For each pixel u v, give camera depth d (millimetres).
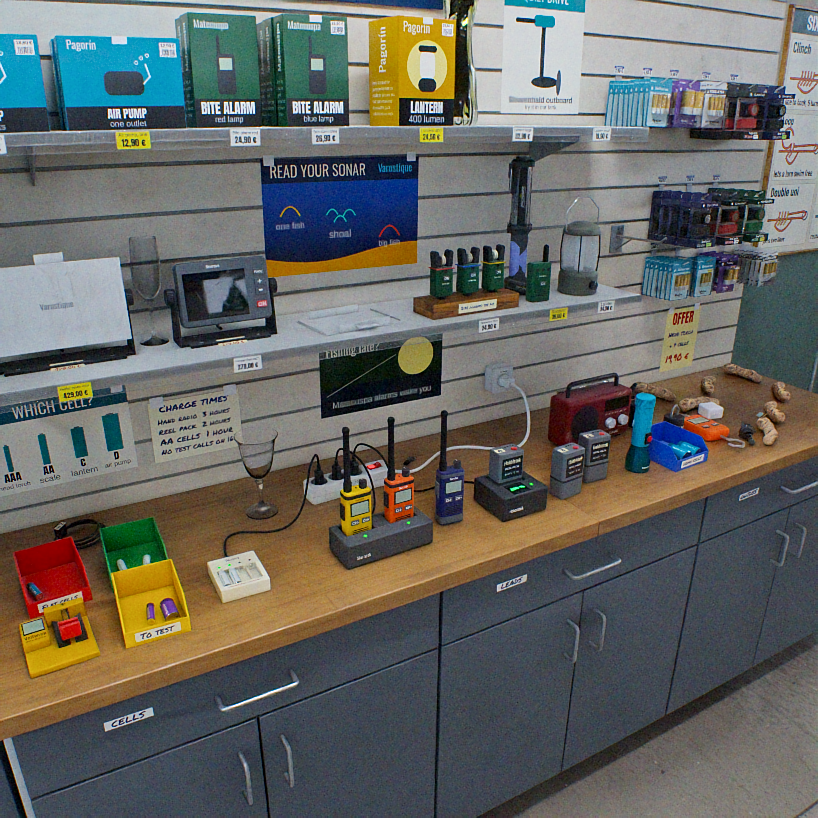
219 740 1313
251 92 1380
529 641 1668
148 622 1269
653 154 2129
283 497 1715
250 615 1307
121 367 1356
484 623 1569
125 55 1205
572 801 1961
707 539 1918
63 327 1334
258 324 1636
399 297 1859
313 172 1639
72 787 1191
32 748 1131
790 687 2352
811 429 2092
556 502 1695
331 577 1418
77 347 1474
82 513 1630
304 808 1483
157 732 1240
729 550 1982
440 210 1835
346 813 1552
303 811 1484
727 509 1907
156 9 1376
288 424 1819
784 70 2315
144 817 1286
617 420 2016
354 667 1420
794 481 2039
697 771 2048
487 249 1729
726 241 2130
